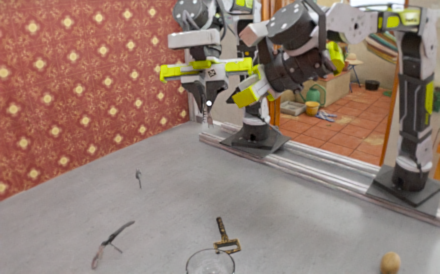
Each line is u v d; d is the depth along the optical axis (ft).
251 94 1.369
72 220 2.398
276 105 8.012
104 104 3.344
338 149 8.819
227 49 7.809
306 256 1.969
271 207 2.502
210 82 1.859
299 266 1.892
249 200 2.609
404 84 1.950
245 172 3.044
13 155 2.664
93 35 3.009
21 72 2.534
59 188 2.862
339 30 1.307
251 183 2.855
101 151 3.473
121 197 2.711
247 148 3.273
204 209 2.520
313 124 10.688
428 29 1.612
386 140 5.652
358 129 10.124
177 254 2.050
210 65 1.838
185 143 3.734
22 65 2.525
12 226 2.301
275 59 1.486
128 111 3.609
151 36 3.571
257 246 2.093
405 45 1.781
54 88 2.840
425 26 1.589
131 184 2.913
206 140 3.692
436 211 2.082
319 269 1.851
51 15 2.602
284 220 2.338
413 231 2.072
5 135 2.561
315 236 2.143
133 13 3.287
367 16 1.373
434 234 2.013
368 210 2.362
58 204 2.609
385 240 2.024
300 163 3.156
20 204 2.601
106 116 3.405
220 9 1.801
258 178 2.930
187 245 2.131
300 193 2.661
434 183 2.348
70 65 2.900
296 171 2.930
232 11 2.506
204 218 2.411
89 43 3.003
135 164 3.286
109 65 3.254
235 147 3.308
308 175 2.846
